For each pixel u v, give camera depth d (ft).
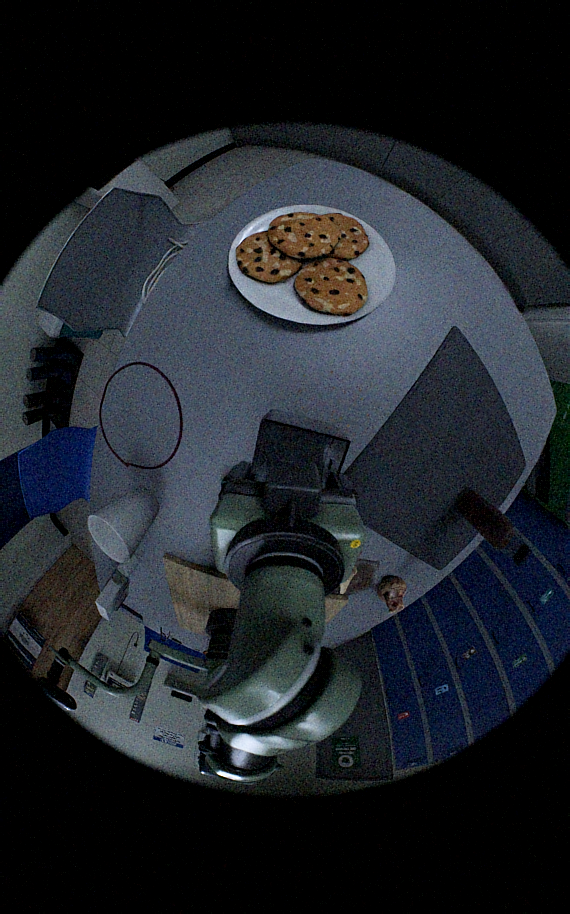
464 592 3.090
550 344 1.395
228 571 0.349
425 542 1.037
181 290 0.614
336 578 0.348
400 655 3.229
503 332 0.580
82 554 4.981
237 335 0.700
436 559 1.102
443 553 1.084
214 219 0.463
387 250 0.483
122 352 0.699
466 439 0.810
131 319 1.305
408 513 0.958
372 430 0.822
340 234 0.450
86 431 1.566
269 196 0.408
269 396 0.785
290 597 0.242
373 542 1.033
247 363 0.740
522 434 0.778
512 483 0.896
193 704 2.849
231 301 0.647
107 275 0.770
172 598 1.250
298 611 0.225
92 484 0.965
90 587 4.308
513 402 0.717
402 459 0.856
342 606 1.185
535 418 0.727
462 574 3.458
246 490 0.465
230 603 1.199
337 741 2.070
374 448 0.842
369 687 3.765
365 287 0.562
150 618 1.620
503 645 1.247
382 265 0.529
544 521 1.959
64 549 4.321
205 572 1.093
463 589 3.168
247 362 0.739
